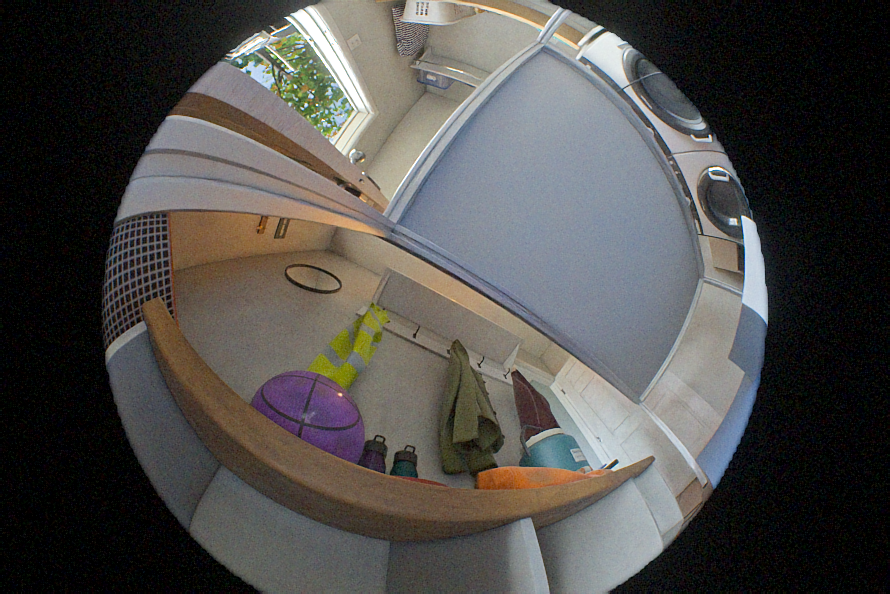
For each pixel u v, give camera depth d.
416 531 0.099
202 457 0.086
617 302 0.425
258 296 0.687
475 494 0.100
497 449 0.526
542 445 0.455
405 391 0.752
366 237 2.054
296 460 0.069
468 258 0.393
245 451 0.054
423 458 0.489
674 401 0.537
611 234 0.359
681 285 0.393
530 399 0.896
